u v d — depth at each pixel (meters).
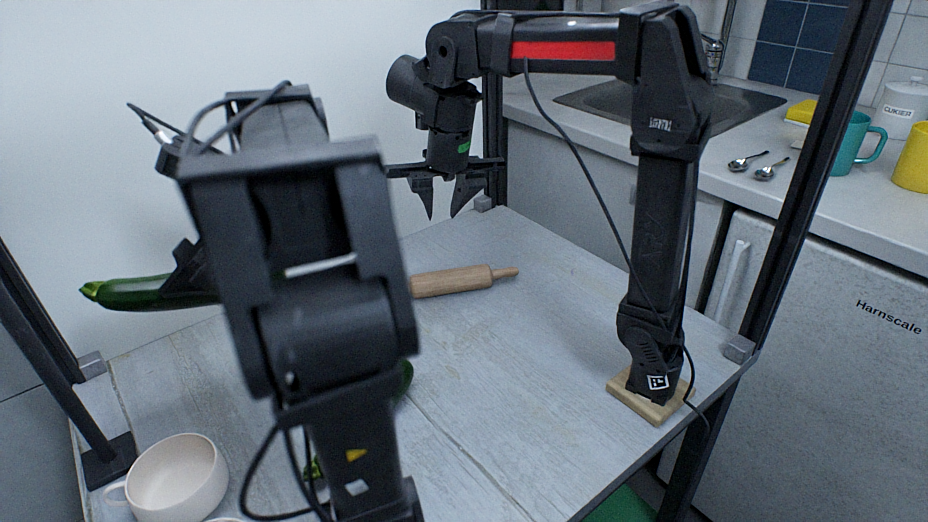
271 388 0.249
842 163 0.877
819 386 0.908
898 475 0.849
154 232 0.761
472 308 0.867
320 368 0.247
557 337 0.801
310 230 0.261
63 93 0.624
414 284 0.868
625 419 0.670
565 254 0.985
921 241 0.720
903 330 0.765
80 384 0.760
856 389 0.856
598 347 0.779
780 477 1.048
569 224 1.292
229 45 0.714
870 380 0.832
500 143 1.069
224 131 0.277
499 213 1.124
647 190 0.534
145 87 0.675
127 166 0.702
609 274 0.928
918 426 0.796
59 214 0.676
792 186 0.615
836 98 0.549
